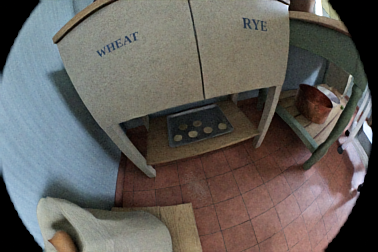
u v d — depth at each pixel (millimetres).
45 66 171
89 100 261
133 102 302
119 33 175
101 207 350
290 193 355
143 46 211
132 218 231
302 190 326
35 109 149
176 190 554
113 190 497
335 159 285
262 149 613
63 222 90
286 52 243
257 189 452
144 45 210
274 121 747
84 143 403
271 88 377
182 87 300
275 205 350
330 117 389
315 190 273
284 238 192
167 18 177
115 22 154
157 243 203
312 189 290
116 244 104
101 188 414
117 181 561
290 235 186
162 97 310
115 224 156
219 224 377
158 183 600
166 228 305
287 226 234
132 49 210
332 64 499
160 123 775
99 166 463
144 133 942
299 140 553
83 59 184
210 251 279
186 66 263
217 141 578
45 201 68
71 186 247
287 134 626
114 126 361
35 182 95
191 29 202
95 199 341
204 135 622
